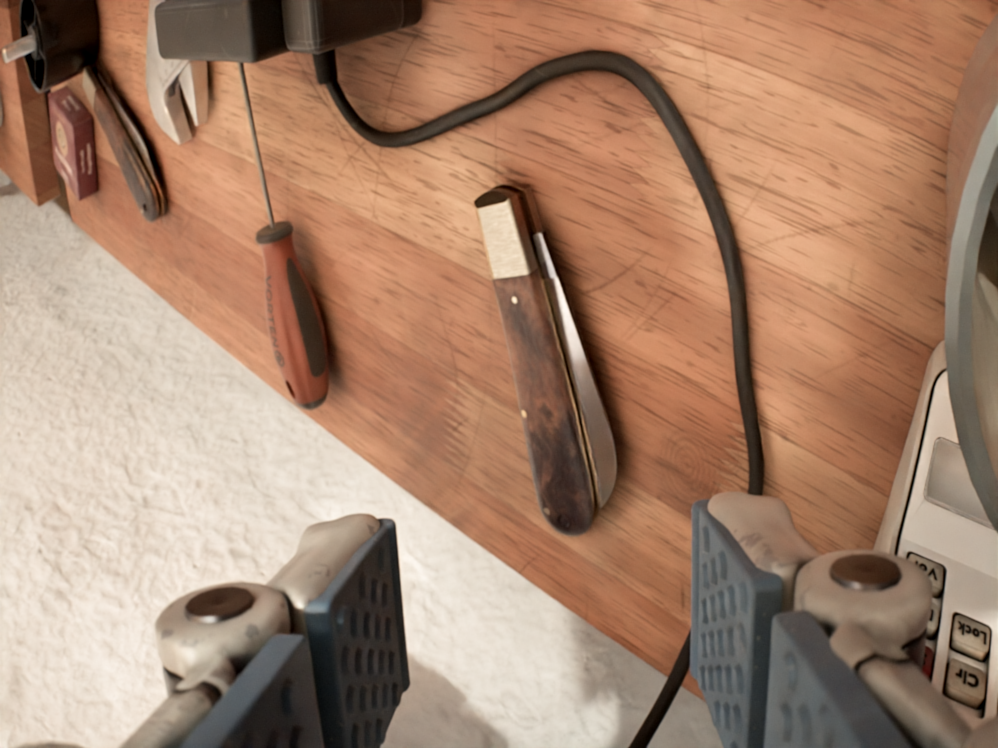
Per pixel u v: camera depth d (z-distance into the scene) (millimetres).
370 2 186
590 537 260
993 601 116
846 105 145
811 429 184
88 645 312
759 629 65
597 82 185
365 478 451
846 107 145
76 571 346
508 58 199
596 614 276
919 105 133
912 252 147
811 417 183
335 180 271
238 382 520
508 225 207
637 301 206
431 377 281
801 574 63
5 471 388
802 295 171
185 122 320
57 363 498
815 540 197
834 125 149
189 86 292
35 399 453
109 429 449
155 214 367
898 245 149
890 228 149
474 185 228
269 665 57
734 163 170
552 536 273
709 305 191
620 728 332
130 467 427
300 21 173
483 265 239
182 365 530
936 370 141
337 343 315
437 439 295
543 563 284
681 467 220
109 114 360
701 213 181
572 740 327
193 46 189
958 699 103
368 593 80
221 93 298
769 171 164
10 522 356
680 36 165
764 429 195
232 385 516
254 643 61
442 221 243
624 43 175
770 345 183
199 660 59
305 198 288
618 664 362
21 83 511
